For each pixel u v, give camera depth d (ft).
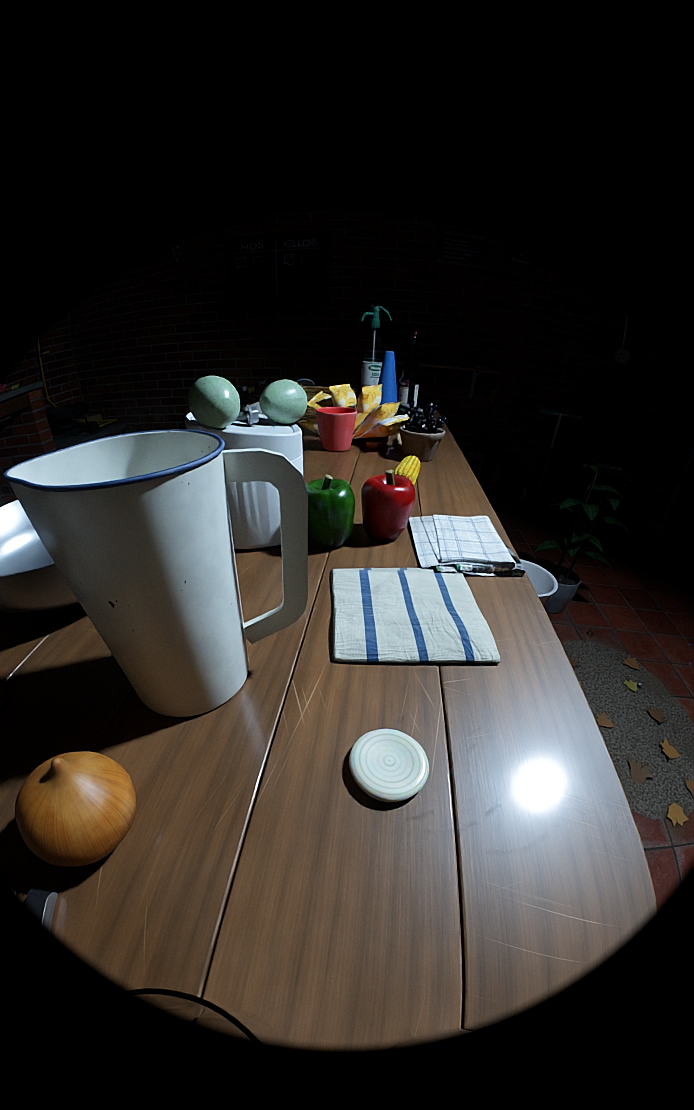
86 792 0.632
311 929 0.638
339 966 0.592
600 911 0.643
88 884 0.661
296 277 7.749
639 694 4.291
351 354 8.824
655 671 4.611
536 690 1.113
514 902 0.673
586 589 6.119
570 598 5.308
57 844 0.584
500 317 7.843
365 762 0.882
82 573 0.679
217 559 0.791
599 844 0.755
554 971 0.564
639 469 8.099
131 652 0.820
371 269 7.533
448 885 0.703
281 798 0.839
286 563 0.944
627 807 0.819
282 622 1.065
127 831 0.699
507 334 8.062
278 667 1.158
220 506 0.755
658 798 3.231
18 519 1.503
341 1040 0.490
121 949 0.576
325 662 1.181
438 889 0.697
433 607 1.390
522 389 8.815
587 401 8.717
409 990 0.561
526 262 6.866
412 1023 0.514
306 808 0.823
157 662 0.840
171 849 0.736
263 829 0.783
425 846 0.764
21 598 1.089
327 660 1.188
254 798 0.840
